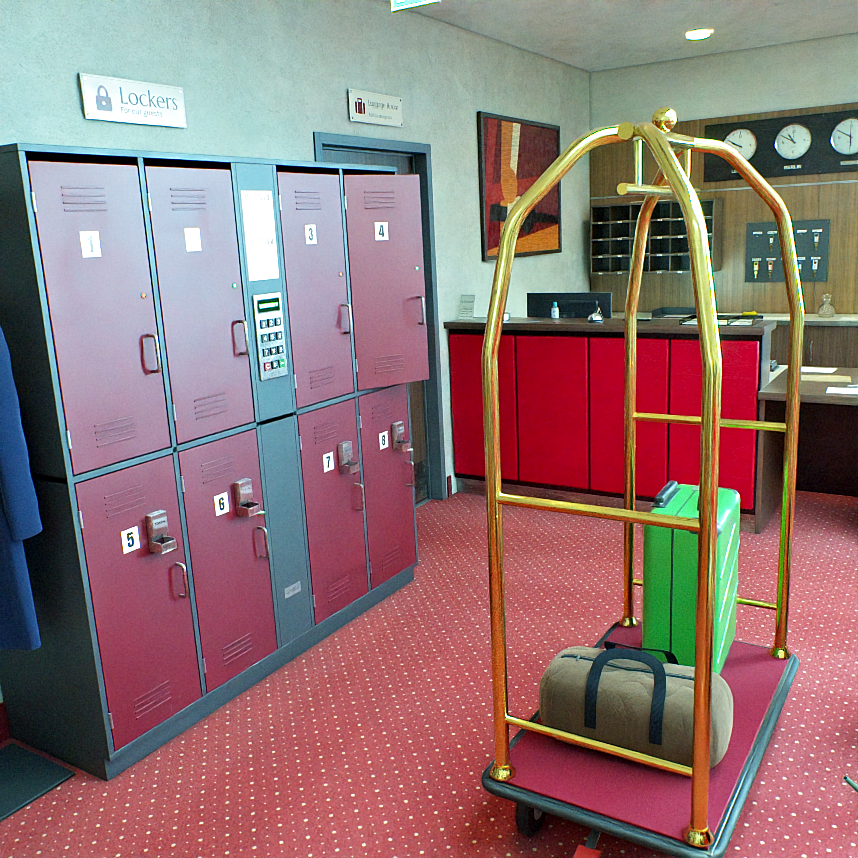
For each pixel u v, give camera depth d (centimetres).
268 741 279.4
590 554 424.5
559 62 613.7
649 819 199.5
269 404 305.8
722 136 616.9
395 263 349.8
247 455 298.4
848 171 579.2
